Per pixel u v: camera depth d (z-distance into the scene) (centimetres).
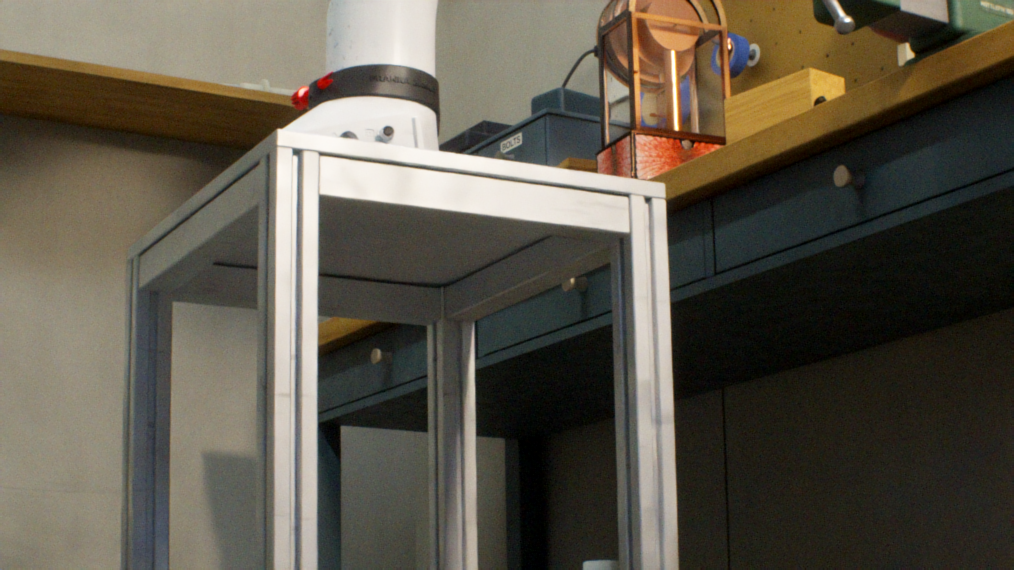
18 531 301.7
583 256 182.3
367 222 182.9
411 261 198.0
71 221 317.7
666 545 168.9
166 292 193.3
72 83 300.7
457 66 345.2
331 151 161.2
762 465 258.1
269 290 157.0
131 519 186.6
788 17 259.2
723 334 226.4
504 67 330.4
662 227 176.0
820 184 189.4
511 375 249.2
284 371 154.9
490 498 319.3
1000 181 167.5
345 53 186.0
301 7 350.3
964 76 168.8
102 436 312.9
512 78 327.6
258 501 155.0
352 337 273.8
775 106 200.3
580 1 311.0
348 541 333.0
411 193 164.3
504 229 171.9
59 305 313.5
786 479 253.3
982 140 169.9
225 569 319.6
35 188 315.4
